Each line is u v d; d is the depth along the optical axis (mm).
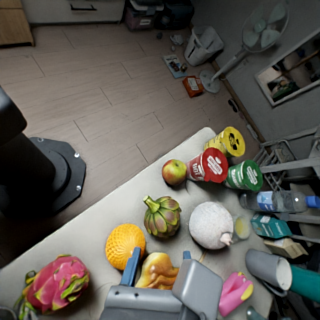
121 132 1190
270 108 1787
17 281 265
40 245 290
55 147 923
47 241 296
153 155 1262
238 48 1732
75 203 931
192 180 478
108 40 1374
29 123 936
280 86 1529
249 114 1991
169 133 1399
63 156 929
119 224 360
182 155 499
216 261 450
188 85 1615
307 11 1261
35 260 281
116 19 1391
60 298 221
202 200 487
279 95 1569
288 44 1431
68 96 1084
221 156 429
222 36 1790
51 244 297
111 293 153
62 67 1121
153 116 1370
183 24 1880
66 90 1089
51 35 1149
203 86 1661
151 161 1239
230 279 439
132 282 184
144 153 1230
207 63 1987
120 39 1440
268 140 1975
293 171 1934
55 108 1025
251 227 551
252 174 469
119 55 1384
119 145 1155
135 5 1290
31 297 229
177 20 1730
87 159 1028
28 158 448
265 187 1826
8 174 411
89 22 1313
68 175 868
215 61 1977
